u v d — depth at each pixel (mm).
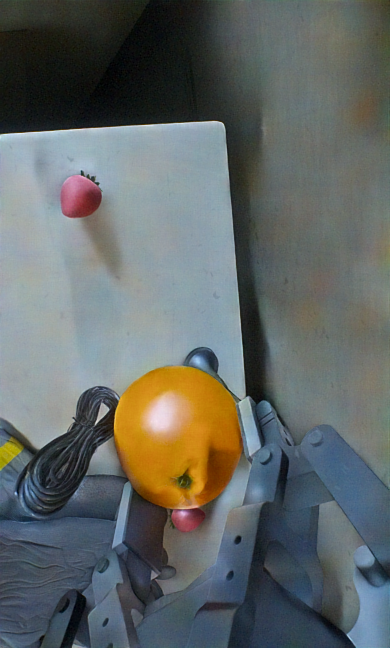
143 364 299
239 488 366
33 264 253
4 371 260
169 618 109
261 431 152
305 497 128
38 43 378
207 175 287
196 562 366
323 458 115
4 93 508
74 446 212
